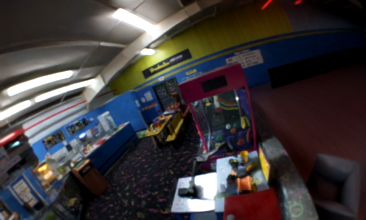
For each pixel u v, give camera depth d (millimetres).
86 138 5605
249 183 767
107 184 3065
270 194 369
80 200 2386
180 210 984
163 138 4888
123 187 2823
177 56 6674
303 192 435
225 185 983
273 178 857
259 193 412
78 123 5777
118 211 2026
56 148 4264
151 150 4316
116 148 4655
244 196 446
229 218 361
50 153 3893
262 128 1446
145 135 3789
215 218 1100
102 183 2933
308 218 243
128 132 5546
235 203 437
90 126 6511
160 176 2797
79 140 5295
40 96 3004
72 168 2673
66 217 1725
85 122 6217
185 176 2480
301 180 528
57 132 4524
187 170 2640
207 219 1133
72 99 5758
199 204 972
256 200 389
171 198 2033
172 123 3640
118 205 2210
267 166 723
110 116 7416
